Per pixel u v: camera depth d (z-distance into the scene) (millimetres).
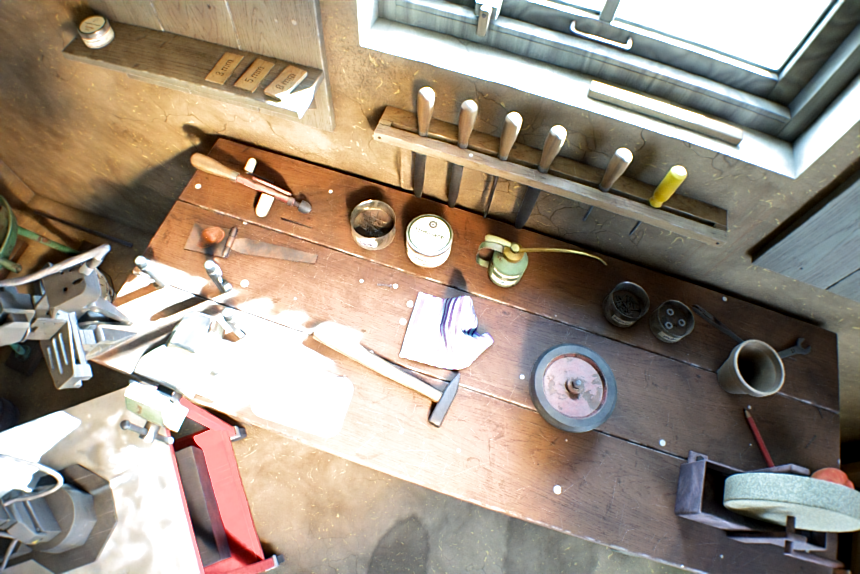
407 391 961
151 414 821
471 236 1116
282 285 1040
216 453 1472
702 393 991
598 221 1059
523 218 1055
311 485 1655
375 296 1041
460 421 943
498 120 904
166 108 1196
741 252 988
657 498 900
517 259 987
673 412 972
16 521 750
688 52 779
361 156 1128
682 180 805
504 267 1006
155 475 974
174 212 1100
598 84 815
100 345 589
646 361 1014
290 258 1062
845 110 684
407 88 905
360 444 914
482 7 792
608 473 916
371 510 1633
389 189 1158
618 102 812
